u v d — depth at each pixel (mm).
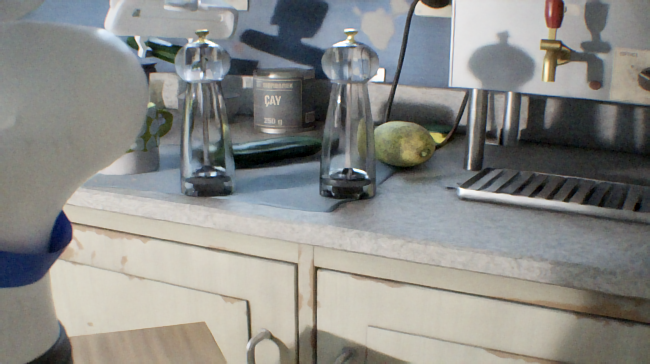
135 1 1022
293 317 820
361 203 798
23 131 341
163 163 977
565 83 825
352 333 793
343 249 723
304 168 948
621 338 654
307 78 1157
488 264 660
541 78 836
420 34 1166
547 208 772
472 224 729
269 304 828
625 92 797
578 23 788
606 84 803
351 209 777
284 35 1276
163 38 1392
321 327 808
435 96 1179
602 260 631
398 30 1180
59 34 347
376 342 778
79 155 359
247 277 826
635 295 607
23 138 343
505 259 650
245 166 949
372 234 704
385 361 784
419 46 1176
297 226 736
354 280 763
